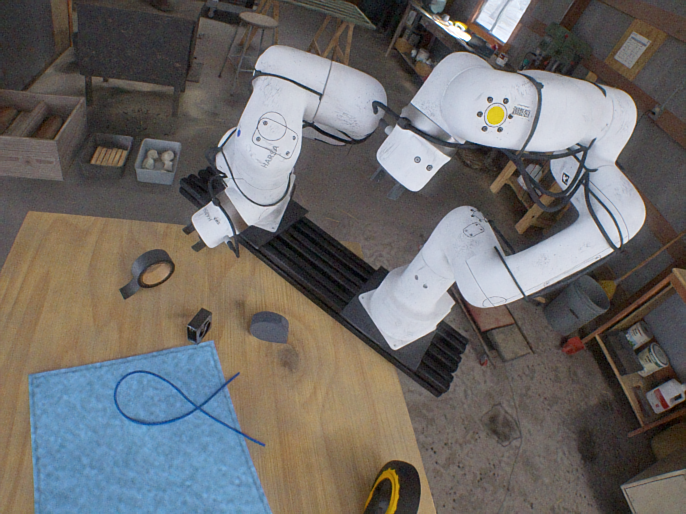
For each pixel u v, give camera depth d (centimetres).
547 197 279.7
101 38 182.1
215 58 322.5
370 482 53.6
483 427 166.1
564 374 211.2
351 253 80.5
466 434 160.5
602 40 274.4
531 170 317.4
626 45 249.7
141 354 53.7
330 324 71.2
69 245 60.1
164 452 45.5
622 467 176.5
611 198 39.2
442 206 285.8
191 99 260.5
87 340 51.2
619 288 258.4
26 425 39.7
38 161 155.2
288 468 50.9
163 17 184.2
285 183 50.6
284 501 47.5
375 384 66.0
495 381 188.0
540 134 33.0
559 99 31.2
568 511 147.6
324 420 58.1
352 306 70.1
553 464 164.0
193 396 52.4
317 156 267.5
